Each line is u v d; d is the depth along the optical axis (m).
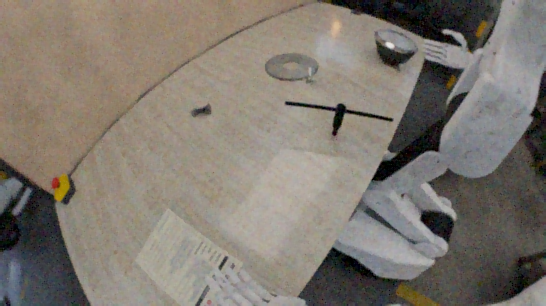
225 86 0.577
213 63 0.650
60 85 0.279
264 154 0.455
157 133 0.490
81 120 0.396
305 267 0.341
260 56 0.662
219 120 0.507
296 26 0.807
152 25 0.451
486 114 0.252
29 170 0.255
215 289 0.234
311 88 0.568
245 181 0.423
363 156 0.455
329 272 1.038
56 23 0.170
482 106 0.249
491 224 1.117
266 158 0.450
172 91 0.579
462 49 0.440
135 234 0.353
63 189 0.343
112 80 0.437
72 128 0.376
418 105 1.712
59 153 0.361
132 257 0.327
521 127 0.206
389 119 0.400
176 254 0.341
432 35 2.837
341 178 0.428
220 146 0.466
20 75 0.136
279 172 0.434
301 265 0.342
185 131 0.491
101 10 0.274
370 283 0.998
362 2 2.182
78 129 0.398
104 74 0.400
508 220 1.116
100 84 0.408
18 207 0.768
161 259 0.332
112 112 0.501
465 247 1.055
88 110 0.410
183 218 0.379
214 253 0.347
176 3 0.466
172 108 0.537
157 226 0.366
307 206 0.398
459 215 1.175
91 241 0.329
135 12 0.369
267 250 0.355
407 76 0.631
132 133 0.494
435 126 0.469
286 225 0.379
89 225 0.349
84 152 0.451
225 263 0.339
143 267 0.319
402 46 0.557
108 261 0.314
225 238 0.363
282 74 0.591
